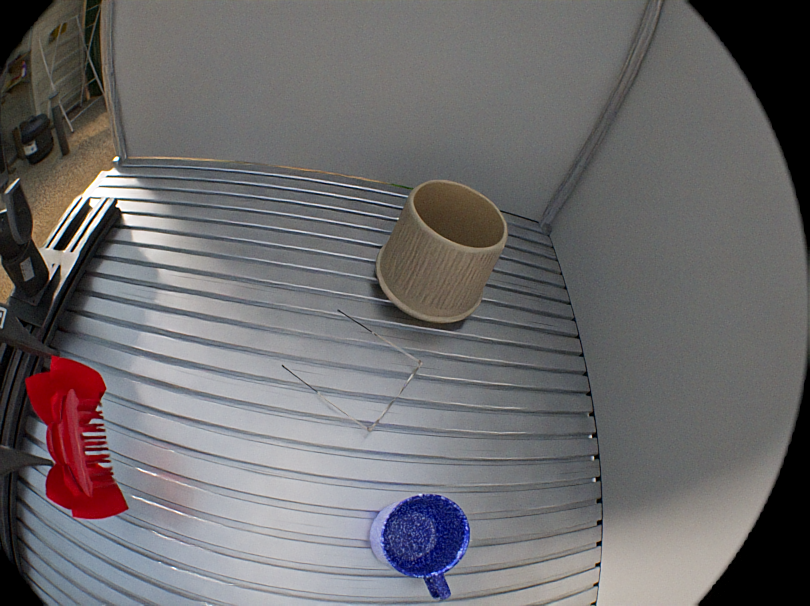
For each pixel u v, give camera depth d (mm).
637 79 381
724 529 144
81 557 228
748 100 131
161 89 506
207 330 450
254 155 651
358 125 593
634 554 281
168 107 543
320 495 364
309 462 384
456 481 398
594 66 415
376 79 515
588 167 569
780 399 128
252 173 651
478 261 421
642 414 373
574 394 511
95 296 449
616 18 314
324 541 343
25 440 282
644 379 386
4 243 261
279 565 316
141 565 259
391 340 495
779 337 148
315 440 400
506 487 412
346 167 671
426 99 539
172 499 320
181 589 258
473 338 529
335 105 560
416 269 450
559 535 364
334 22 428
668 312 357
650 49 318
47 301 362
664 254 372
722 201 249
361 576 316
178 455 352
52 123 2021
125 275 468
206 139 615
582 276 580
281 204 607
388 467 396
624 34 335
